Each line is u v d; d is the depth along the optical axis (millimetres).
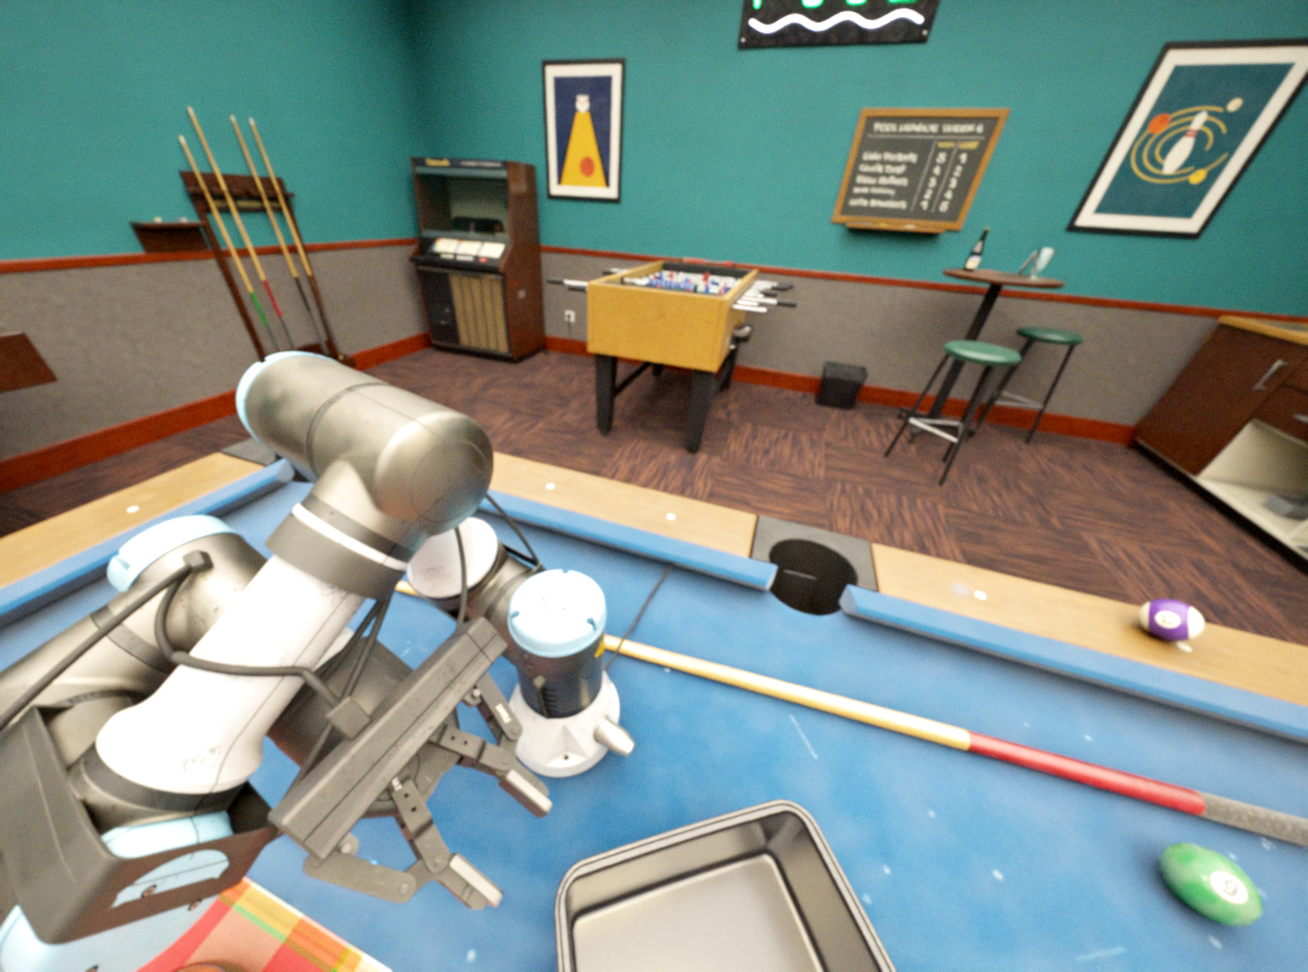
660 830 426
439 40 3308
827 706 528
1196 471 2551
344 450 221
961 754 503
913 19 2461
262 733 211
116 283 2193
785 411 3342
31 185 1889
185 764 184
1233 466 2470
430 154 3741
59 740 197
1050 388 2873
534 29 3077
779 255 3280
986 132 2595
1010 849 429
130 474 2189
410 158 3571
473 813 430
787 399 3561
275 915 362
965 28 2424
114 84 2038
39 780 178
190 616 251
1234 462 2459
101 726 207
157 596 248
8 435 1988
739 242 3324
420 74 3472
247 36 2442
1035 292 2891
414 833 246
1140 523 2300
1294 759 519
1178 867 393
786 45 2686
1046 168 2592
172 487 782
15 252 1891
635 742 495
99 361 2201
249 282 2724
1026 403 3233
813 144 2890
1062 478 2672
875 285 3173
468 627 268
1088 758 507
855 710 522
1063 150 2533
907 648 624
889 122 2711
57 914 151
